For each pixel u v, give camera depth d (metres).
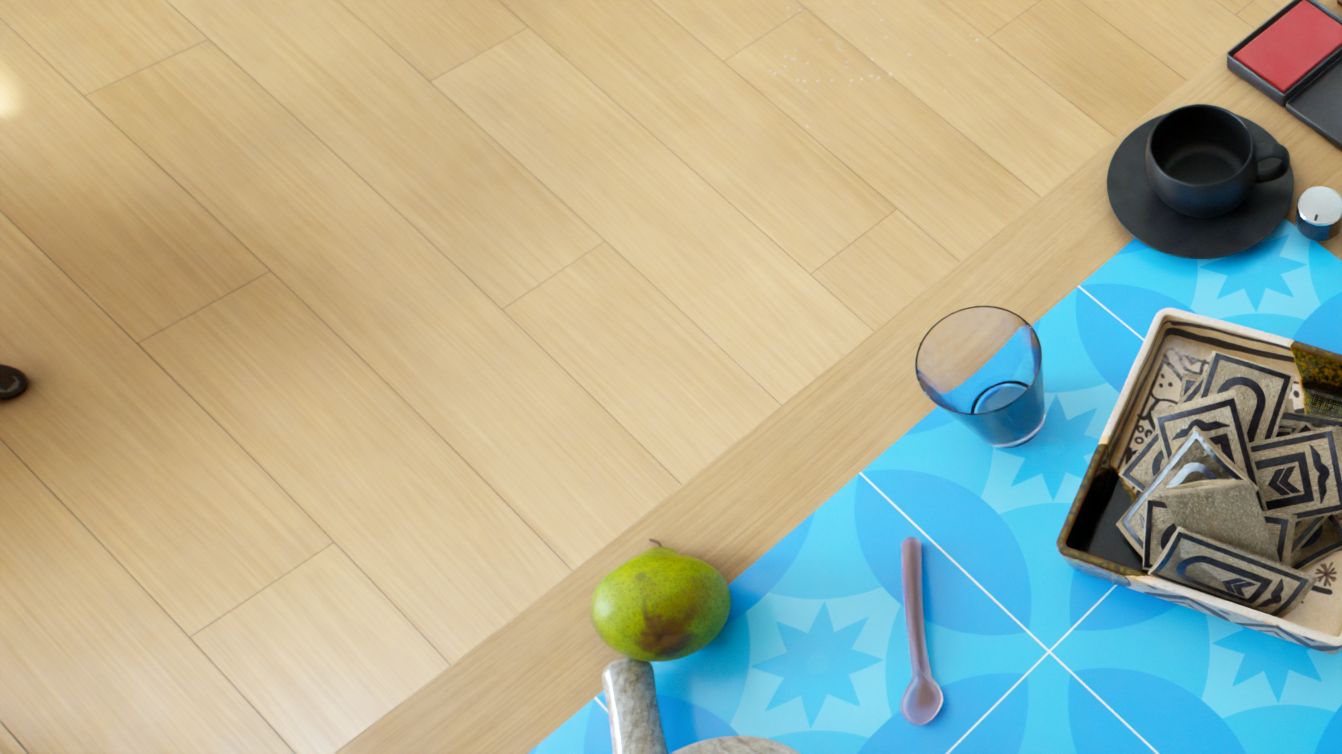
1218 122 0.789
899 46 1.792
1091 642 0.672
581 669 0.648
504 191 1.634
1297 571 0.619
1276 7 1.877
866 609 0.671
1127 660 0.669
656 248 1.611
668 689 0.645
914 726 0.645
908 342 0.747
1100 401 0.737
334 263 1.568
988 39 1.810
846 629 0.665
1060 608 0.679
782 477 0.703
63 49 1.678
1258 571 0.618
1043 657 0.666
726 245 1.621
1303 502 0.647
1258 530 0.603
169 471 1.435
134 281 1.538
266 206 1.597
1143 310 0.767
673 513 0.689
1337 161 0.832
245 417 1.470
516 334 1.542
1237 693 0.665
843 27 1.801
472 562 1.410
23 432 1.445
